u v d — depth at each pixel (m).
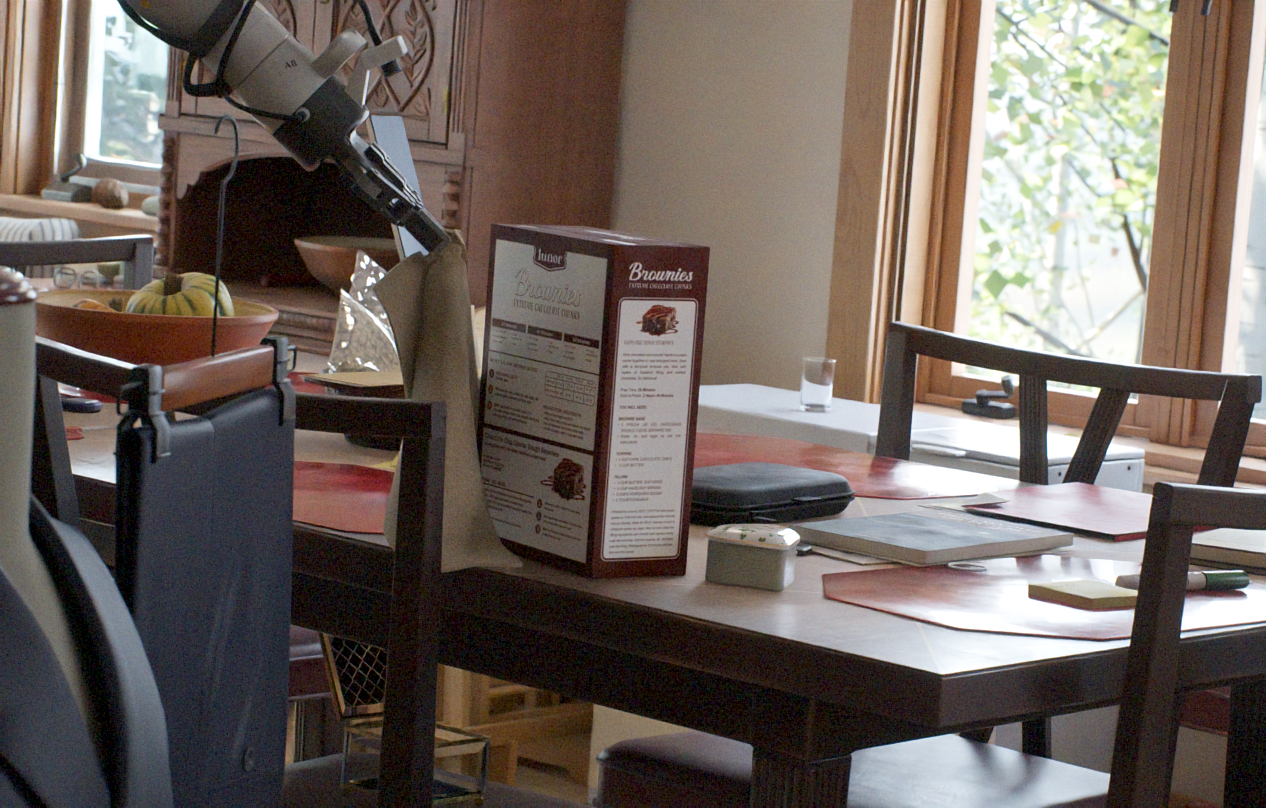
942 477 3.706
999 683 2.622
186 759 2.316
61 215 6.785
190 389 2.266
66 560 1.939
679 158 5.734
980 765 3.644
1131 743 2.698
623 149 5.819
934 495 3.555
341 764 3.421
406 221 2.925
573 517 2.899
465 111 5.533
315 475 3.357
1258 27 5.131
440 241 2.932
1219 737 5.050
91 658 1.965
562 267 2.911
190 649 2.300
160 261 6.044
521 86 5.613
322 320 5.689
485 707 5.288
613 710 5.230
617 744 3.639
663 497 2.910
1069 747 4.881
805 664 2.656
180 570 2.268
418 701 2.882
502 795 3.339
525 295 2.959
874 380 5.468
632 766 3.598
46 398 3.096
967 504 3.455
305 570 3.044
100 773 1.888
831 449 3.881
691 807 3.539
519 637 3.018
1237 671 2.876
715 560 2.902
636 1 5.788
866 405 5.237
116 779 1.903
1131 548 3.297
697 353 2.910
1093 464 3.771
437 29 5.570
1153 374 3.718
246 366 2.362
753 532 2.893
